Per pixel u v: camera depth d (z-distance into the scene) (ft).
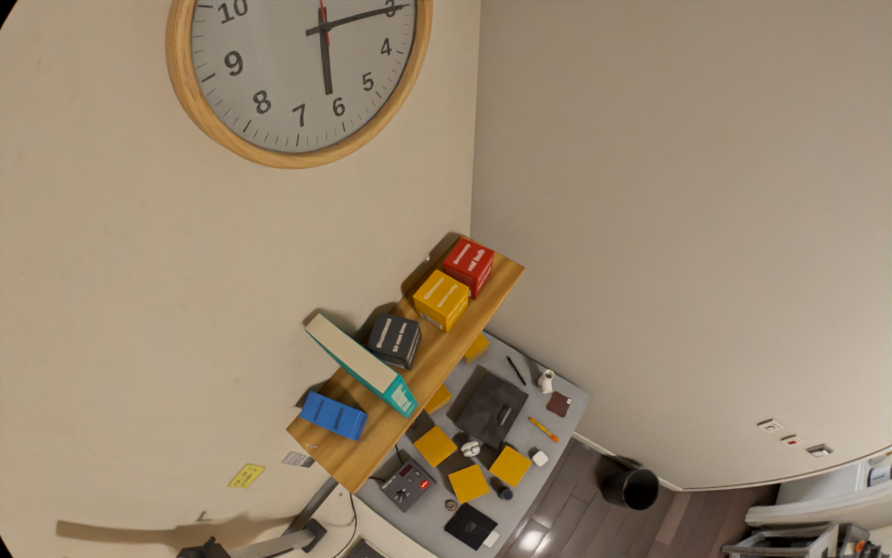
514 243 2.673
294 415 1.835
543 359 3.940
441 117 1.647
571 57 1.292
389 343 1.937
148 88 0.431
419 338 2.164
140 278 0.657
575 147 1.688
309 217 1.242
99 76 0.276
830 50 0.391
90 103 0.292
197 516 1.190
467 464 3.119
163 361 0.829
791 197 0.985
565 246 2.331
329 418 1.706
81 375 0.481
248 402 1.377
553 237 2.342
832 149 0.666
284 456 1.928
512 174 2.136
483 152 2.138
